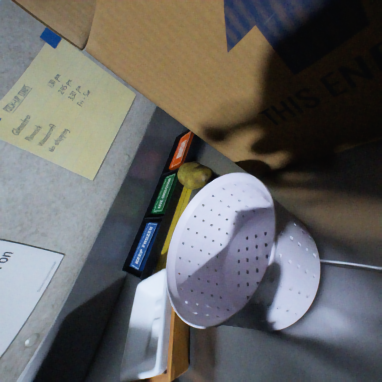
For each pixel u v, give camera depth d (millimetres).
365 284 194
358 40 168
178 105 256
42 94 525
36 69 528
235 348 253
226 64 201
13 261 455
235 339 257
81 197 537
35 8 218
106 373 429
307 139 253
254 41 180
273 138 265
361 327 187
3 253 450
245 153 301
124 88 639
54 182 512
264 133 261
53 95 536
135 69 230
